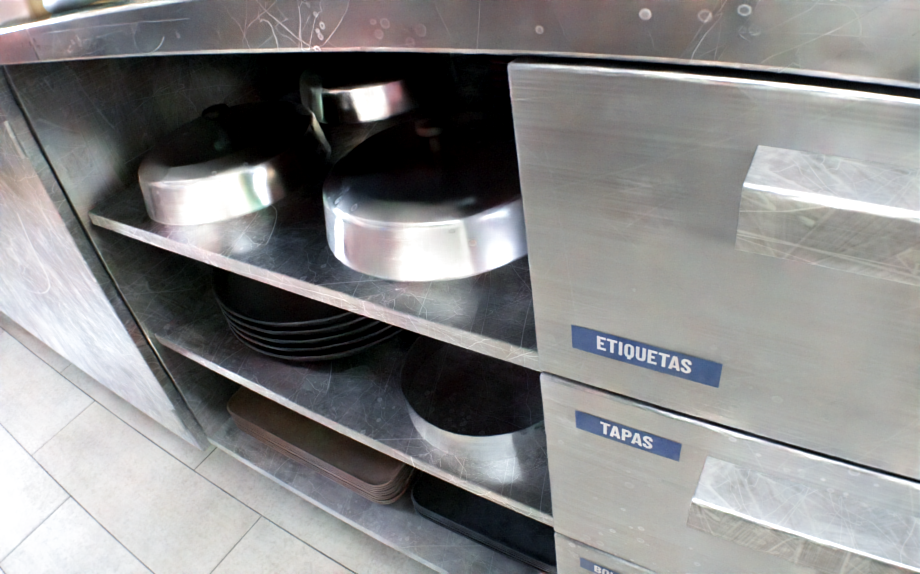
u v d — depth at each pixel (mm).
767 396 294
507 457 616
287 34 329
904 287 223
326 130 834
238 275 865
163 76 811
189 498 1111
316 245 589
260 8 328
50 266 901
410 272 511
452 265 503
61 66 685
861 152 205
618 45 236
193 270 928
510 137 571
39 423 1337
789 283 253
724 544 385
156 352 897
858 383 260
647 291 299
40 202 746
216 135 709
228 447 997
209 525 1056
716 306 281
